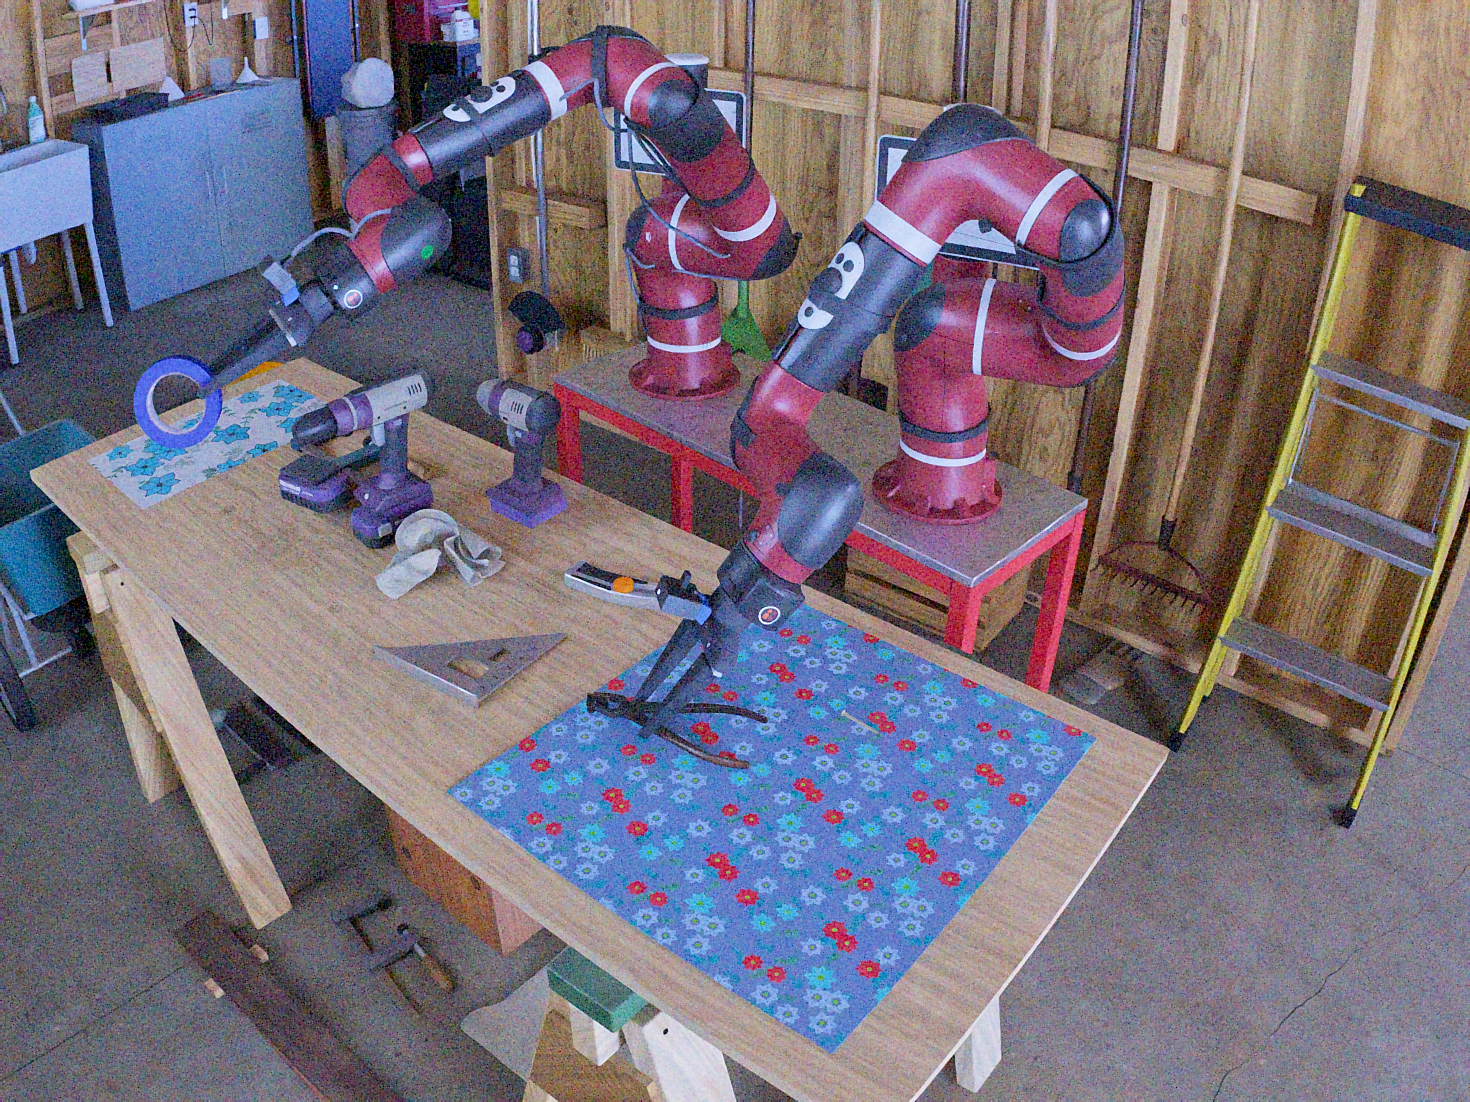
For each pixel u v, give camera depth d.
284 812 2.253
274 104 5.073
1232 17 2.050
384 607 1.559
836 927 1.086
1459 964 1.789
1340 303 2.146
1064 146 2.307
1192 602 2.679
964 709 1.373
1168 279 2.408
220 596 1.574
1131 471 2.660
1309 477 2.346
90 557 1.702
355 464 1.891
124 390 4.112
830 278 1.228
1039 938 1.070
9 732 2.404
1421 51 1.800
